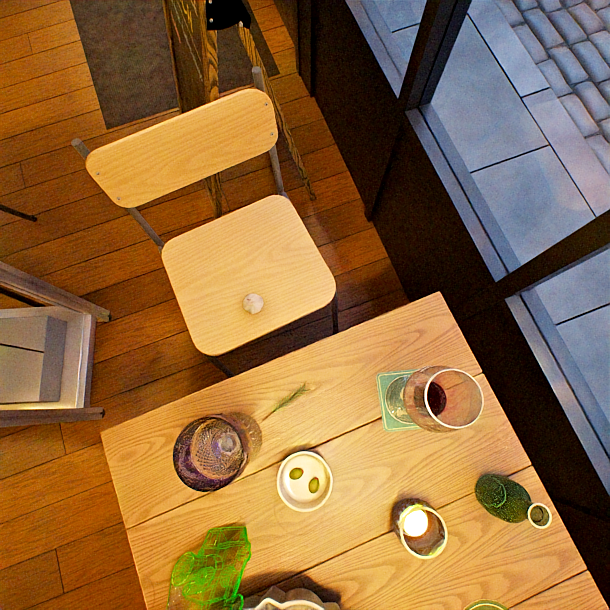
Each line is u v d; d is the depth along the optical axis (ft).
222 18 2.434
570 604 1.806
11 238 5.043
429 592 1.830
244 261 3.331
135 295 4.812
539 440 2.999
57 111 5.532
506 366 3.079
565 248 2.001
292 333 4.651
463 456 1.977
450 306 3.667
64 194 5.191
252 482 1.967
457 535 1.888
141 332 4.692
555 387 2.529
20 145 5.399
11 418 3.081
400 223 4.116
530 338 2.613
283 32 5.807
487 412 2.029
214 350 3.141
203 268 3.322
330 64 4.429
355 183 5.092
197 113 2.456
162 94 5.546
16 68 5.740
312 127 5.375
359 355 2.118
